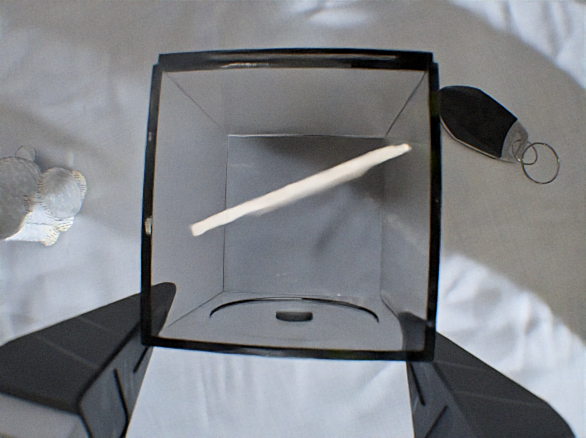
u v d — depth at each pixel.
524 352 0.153
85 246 0.170
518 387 0.079
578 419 0.150
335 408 0.159
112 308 0.093
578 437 0.149
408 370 0.104
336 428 0.159
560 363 0.152
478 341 0.155
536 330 0.153
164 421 0.165
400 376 0.158
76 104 0.172
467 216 0.157
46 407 0.058
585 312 0.151
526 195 0.155
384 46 0.161
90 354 0.071
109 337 0.079
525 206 0.155
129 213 0.168
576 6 0.154
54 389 0.058
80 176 0.165
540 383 0.152
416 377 0.099
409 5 0.161
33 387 0.057
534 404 0.072
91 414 0.062
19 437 0.051
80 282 0.170
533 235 0.154
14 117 0.175
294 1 0.165
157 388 0.166
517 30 0.156
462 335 0.156
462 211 0.157
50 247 0.171
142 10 0.170
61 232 0.171
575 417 0.150
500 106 0.150
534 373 0.153
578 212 0.153
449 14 0.159
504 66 0.157
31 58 0.175
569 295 0.152
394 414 0.157
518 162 0.156
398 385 0.158
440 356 0.092
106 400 0.069
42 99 0.174
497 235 0.156
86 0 0.173
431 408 0.084
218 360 0.164
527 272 0.154
